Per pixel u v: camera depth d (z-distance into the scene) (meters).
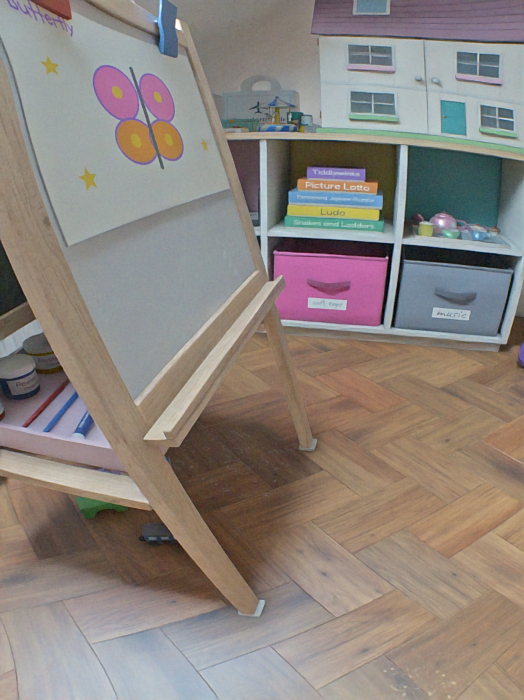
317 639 0.547
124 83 0.406
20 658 0.482
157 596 0.635
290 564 0.709
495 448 0.980
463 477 0.897
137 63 0.427
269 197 1.307
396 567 0.687
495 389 1.218
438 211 1.521
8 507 0.811
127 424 0.389
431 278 1.334
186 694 0.449
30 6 0.263
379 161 1.461
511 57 0.887
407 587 0.640
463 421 1.086
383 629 0.556
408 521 0.793
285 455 0.991
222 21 1.019
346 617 0.589
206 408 1.163
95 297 0.375
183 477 0.926
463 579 0.639
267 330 0.846
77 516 0.807
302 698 0.443
